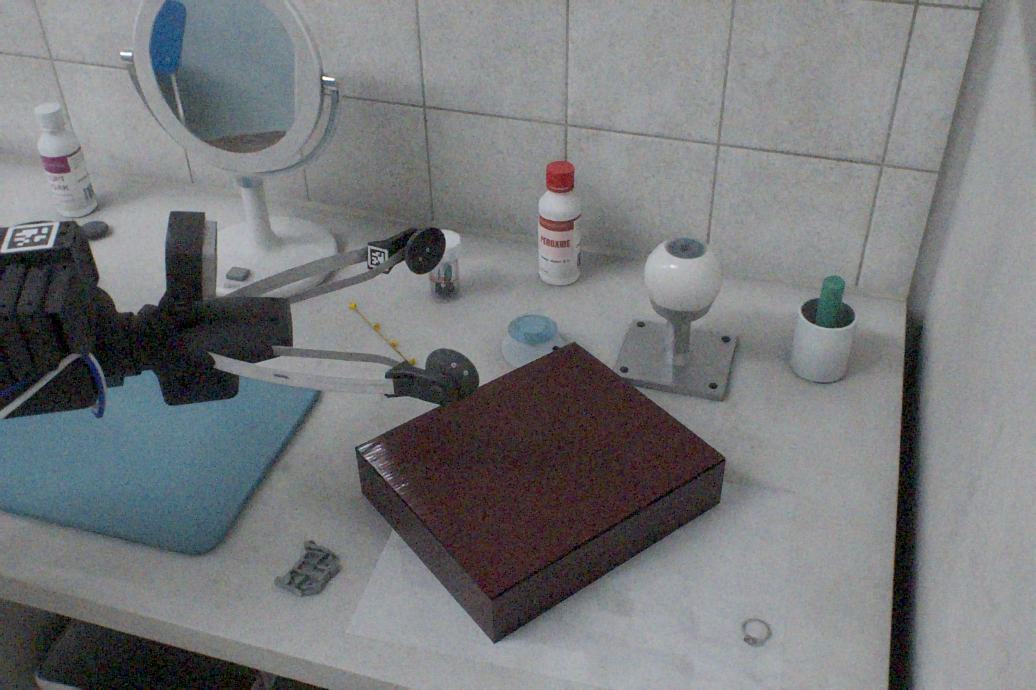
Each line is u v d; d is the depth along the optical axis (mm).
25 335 613
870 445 885
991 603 540
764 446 886
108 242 1154
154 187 1248
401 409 930
